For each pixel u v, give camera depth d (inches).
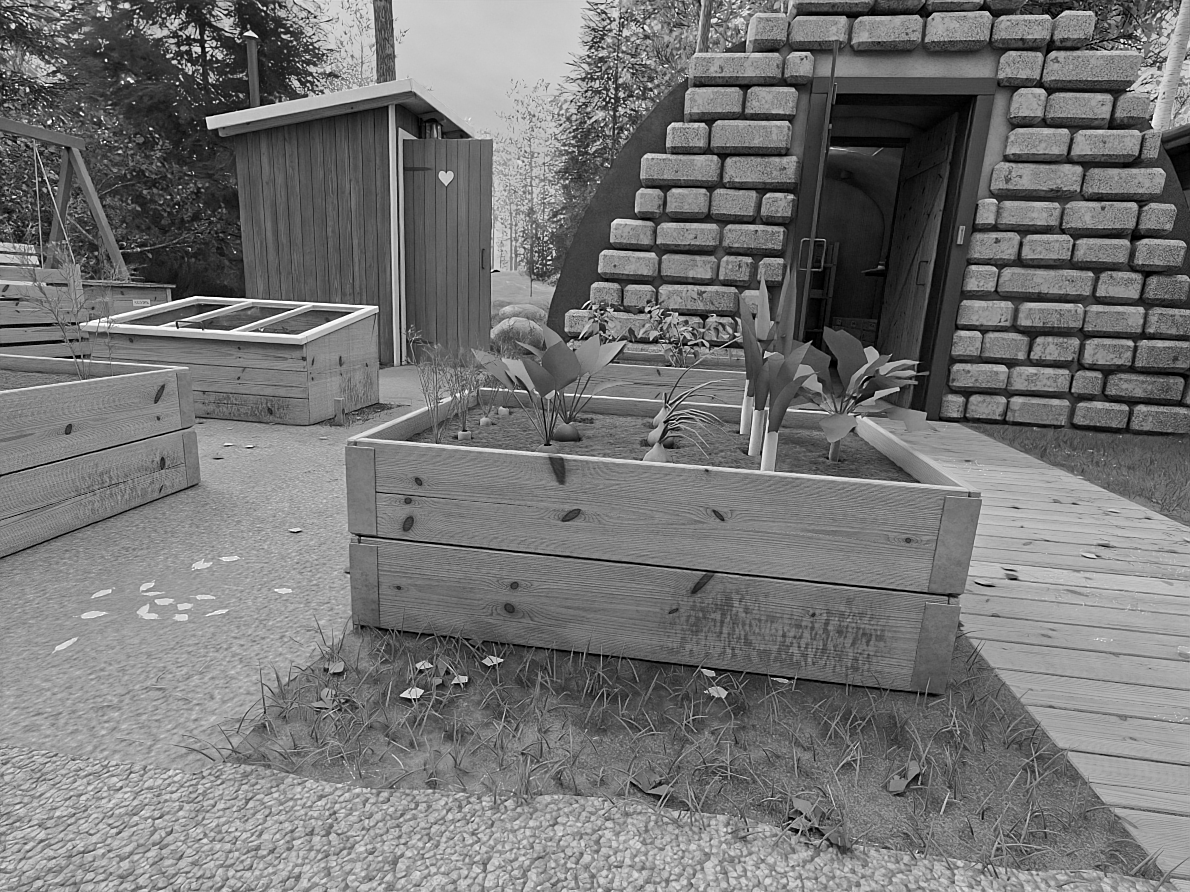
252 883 30.64
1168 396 164.04
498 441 61.03
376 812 35.13
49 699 43.00
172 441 83.80
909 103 164.55
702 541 48.24
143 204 352.80
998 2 150.96
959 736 42.68
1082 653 55.77
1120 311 160.84
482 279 227.65
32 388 65.12
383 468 50.54
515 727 39.78
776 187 166.85
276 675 45.55
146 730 40.54
